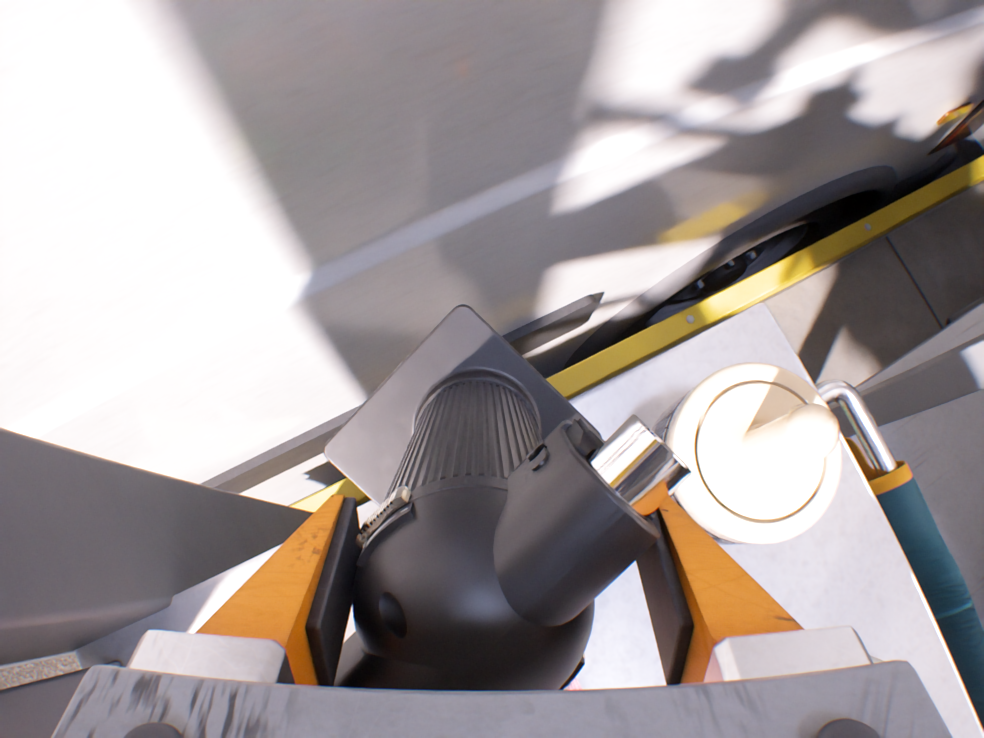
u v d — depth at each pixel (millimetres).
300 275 550
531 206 616
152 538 357
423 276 646
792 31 542
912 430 948
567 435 106
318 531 103
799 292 1255
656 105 568
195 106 324
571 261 815
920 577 407
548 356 1252
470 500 101
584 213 693
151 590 325
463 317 230
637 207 750
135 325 486
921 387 687
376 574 97
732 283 1661
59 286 393
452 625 89
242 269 496
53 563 248
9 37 225
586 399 376
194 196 390
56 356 462
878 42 636
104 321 458
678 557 96
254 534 552
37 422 524
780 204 1045
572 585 90
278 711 51
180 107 319
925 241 1292
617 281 1001
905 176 1347
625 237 828
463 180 538
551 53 431
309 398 811
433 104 426
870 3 548
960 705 330
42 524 254
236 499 551
